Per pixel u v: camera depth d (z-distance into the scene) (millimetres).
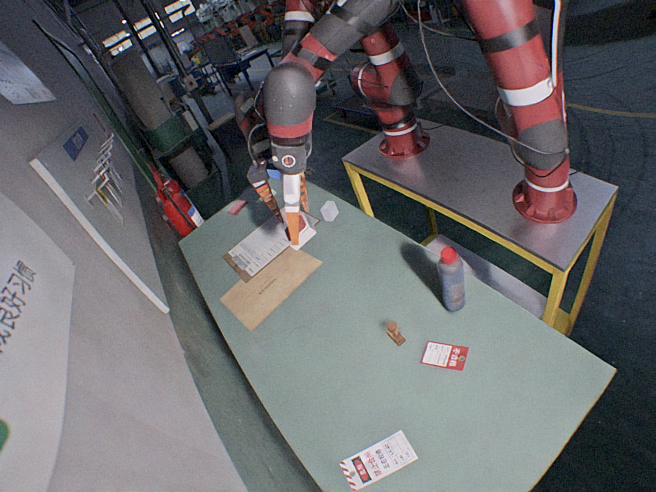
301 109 565
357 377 749
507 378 612
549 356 600
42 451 171
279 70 530
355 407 697
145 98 3367
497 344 675
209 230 1438
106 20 23738
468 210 947
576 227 753
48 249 331
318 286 992
